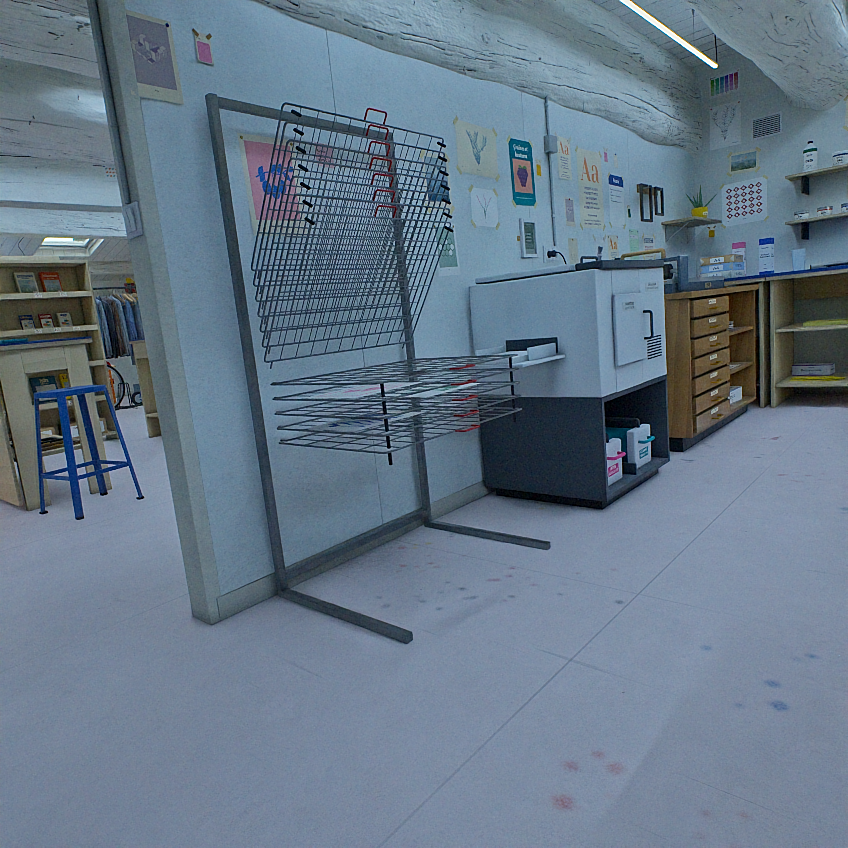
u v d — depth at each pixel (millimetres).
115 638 1817
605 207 3656
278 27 1936
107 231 5651
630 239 3929
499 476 2750
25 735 1394
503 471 2731
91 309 5675
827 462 2814
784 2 2619
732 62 4439
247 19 1855
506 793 1083
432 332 2537
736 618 1575
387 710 1349
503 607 1761
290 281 2005
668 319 3160
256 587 1943
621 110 3681
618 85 3616
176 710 1429
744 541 2042
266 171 1921
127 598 2099
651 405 2907
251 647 1682
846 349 4317
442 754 1196
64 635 1871
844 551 1892
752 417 3927
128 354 7250
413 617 1757
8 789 1224
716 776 1073
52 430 5439
